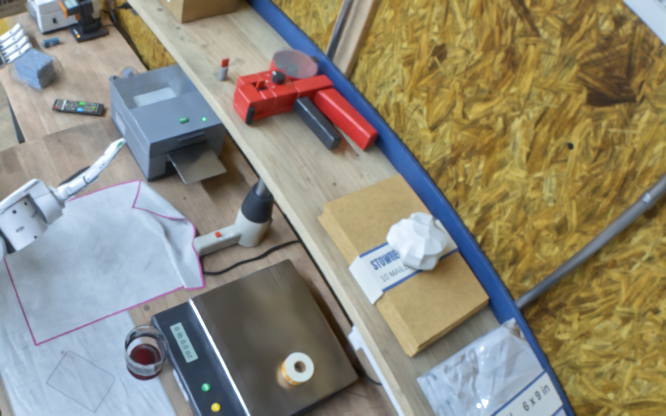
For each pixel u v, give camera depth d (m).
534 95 0.507
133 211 1.241
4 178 1.288
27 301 1.139
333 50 0.812
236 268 1.180
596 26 0.370
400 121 0.785
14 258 1.185
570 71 0.436
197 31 0.867
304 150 0.744
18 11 2.809
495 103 0.577
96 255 1.189
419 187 0.700
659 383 0.427
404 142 0.797
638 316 0.447
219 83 0.804
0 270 1.173
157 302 1.143
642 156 0.380
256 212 1.087
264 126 0.763
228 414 0.987
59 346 1.097
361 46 0.790
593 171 0.460
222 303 1.063
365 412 1.036
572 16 0.396
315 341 1.028
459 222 0.648
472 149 0.655
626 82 0.364
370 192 0.670
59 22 1.788
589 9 0.368
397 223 0.614
